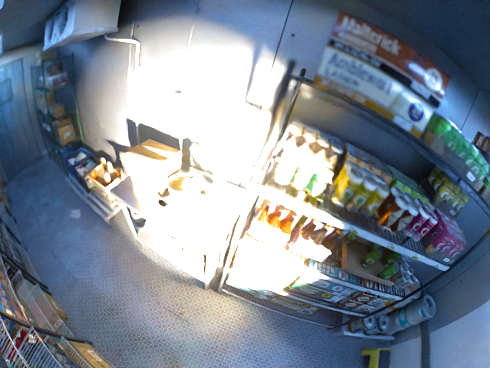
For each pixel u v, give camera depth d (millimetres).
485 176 314
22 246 800
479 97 374
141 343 923
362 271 875
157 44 885
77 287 1005
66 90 1483
